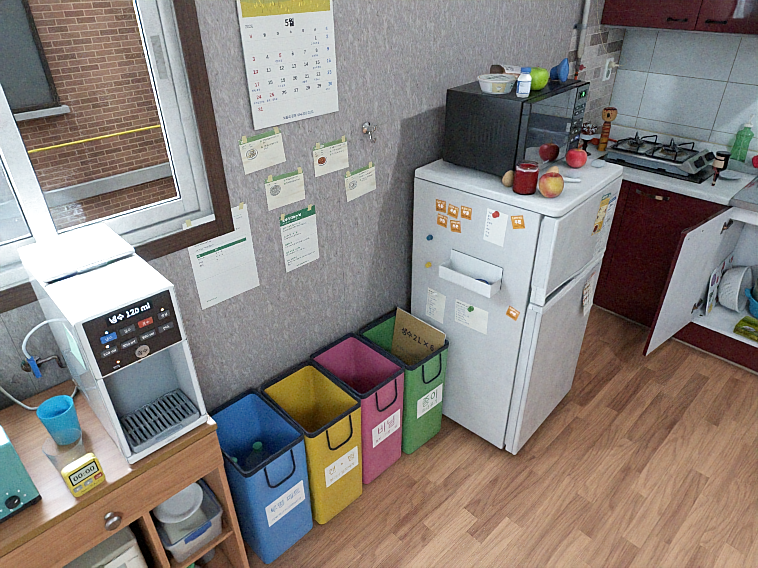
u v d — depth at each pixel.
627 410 2.427
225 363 1.788
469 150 1.833
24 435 1.234
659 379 2.604
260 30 1.421
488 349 2.018
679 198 2.535
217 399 1.825
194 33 1.305
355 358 2.196
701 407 2.438
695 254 2.336
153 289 1.035
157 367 1.230
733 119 2.698
